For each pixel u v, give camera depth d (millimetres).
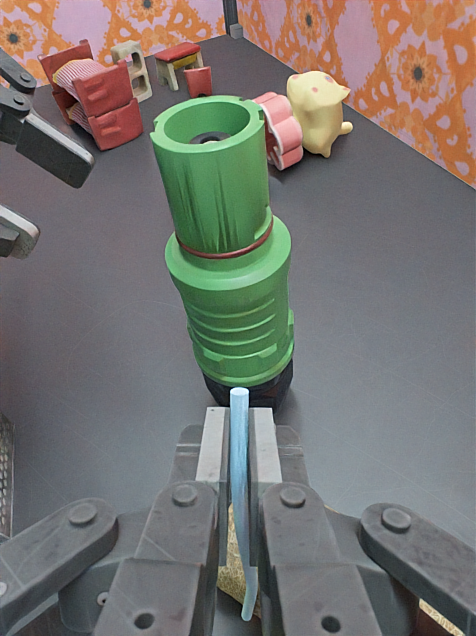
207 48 787
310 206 457
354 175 484
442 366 318
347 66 561
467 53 396
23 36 707
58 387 345
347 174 486
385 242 409
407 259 392
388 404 304
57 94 613
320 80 451
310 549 75
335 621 58
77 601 79
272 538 78
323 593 61
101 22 736
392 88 501
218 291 198
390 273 383
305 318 362
